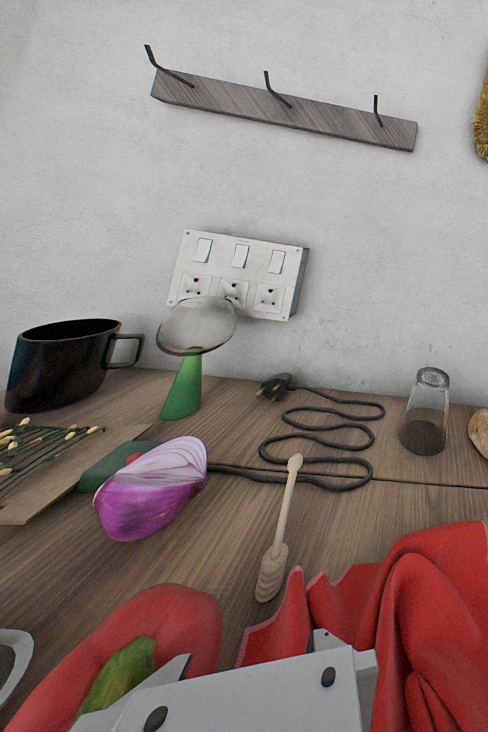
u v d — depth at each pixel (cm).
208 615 15.4
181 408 35.7
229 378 45.4
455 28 53.7
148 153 46.6
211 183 47.4
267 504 27.1
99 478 25.1
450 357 50.1
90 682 12.8
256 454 32.3
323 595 19.4
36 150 44.8
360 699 11.9
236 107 46.2
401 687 17.1
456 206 51.8
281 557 21.3
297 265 44.6
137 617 14.6
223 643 18.1
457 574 23.3
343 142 50.2
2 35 45.2
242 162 48.1
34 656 16.4
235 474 29.3
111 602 19.0
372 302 49.2
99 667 13.2
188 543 23.0
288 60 49.9
